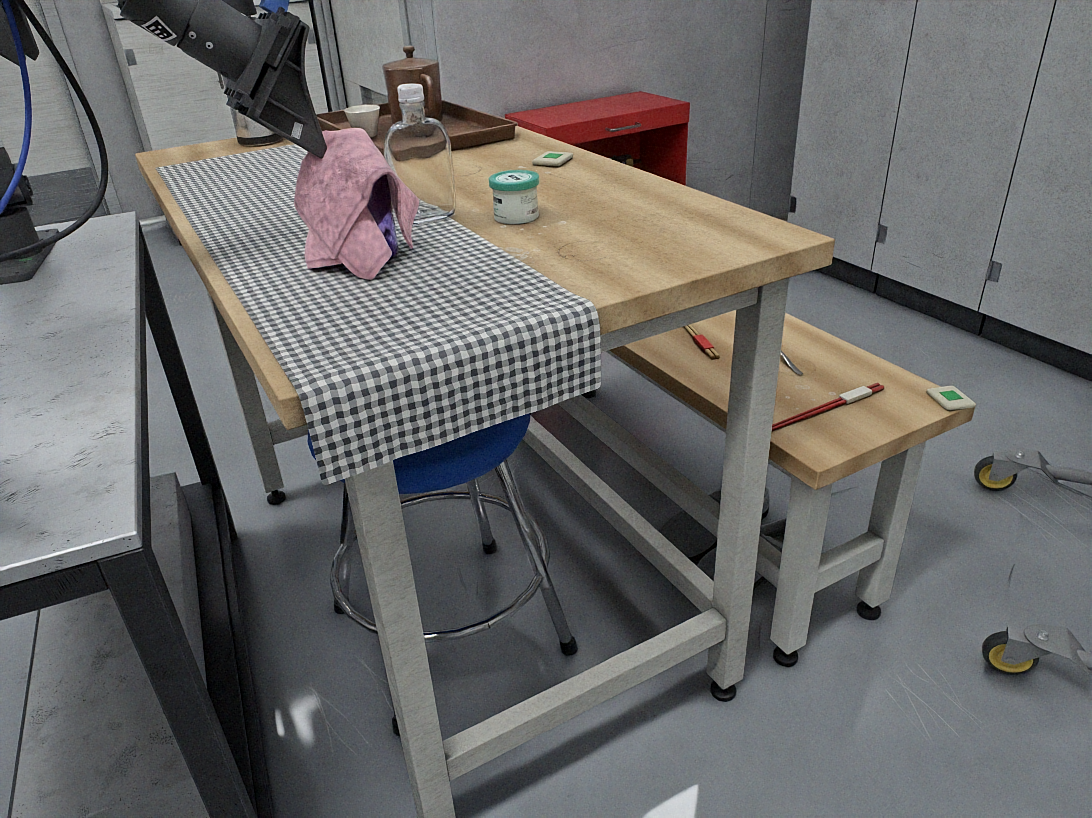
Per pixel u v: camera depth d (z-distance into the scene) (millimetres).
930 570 1481
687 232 915
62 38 3087
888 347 2215
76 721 986
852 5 2245
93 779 916
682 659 1152
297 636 1424
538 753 1200
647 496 1710
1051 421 1870
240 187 1170
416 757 954
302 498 1768
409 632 860
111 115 3279
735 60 2708
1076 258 1920
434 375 690
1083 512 1595
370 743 1230
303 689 1324
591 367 771
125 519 625
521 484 1769
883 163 2308
